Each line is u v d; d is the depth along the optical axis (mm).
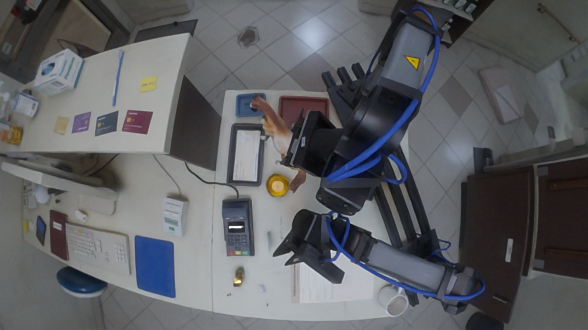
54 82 379
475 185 1291
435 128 1540
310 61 1600
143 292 705
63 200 746
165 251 722
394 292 643
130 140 426
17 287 563
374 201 746
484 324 1146
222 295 709
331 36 1630
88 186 515
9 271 532
